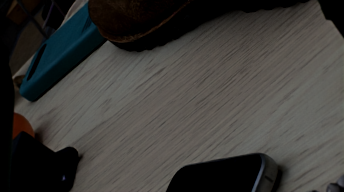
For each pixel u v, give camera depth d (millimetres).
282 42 373
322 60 332
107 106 526
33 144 511
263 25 402
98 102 547
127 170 435
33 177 492
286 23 381
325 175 282
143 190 402
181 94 436
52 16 5145
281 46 371
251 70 383
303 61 345
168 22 479
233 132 360
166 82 465
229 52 416
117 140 474
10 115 100
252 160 309
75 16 685
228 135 363
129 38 525
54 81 669
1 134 97
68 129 567
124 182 428
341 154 281
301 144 308
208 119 390
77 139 537
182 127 409
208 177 331
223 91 395
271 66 368
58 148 560
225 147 358
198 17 463
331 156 286
